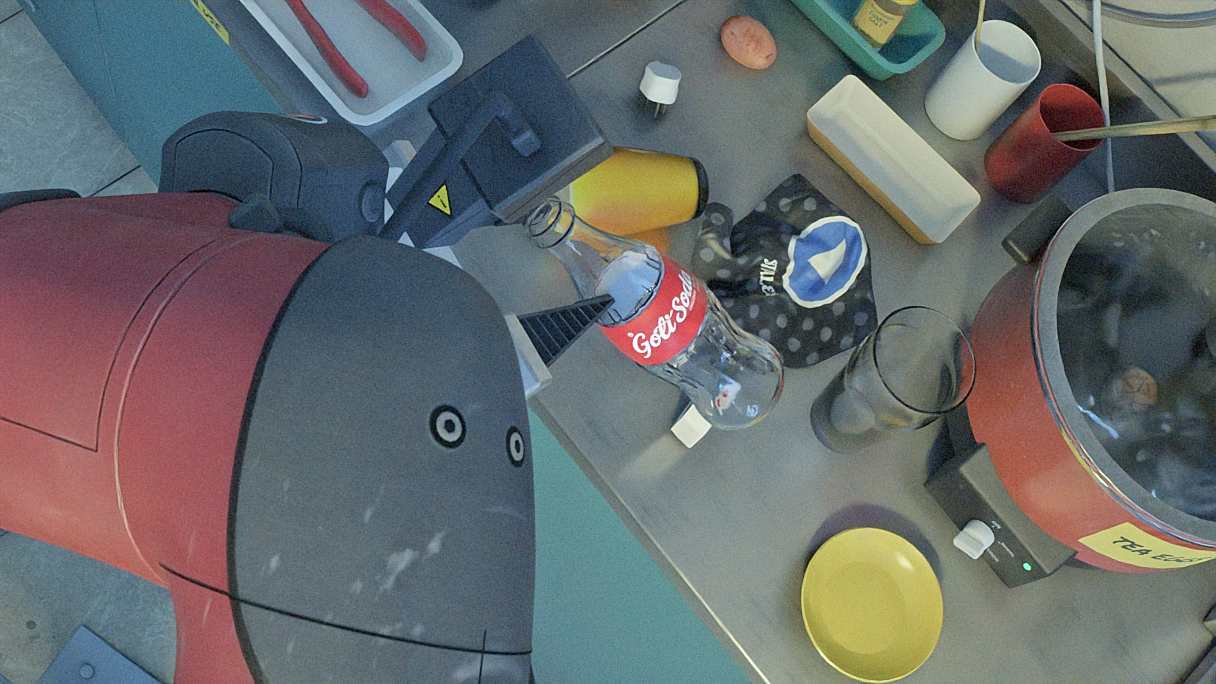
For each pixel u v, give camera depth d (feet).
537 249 3.263
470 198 1.230
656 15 3.578
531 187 1.190
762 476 2.959
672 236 3.261
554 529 3.745
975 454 2.674
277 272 0.807
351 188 1.271
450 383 0.737
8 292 0.923
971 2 3.370
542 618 4.436
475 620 0.700
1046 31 3.169
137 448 0.780
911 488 2.917
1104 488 2.305
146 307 0.823
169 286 0.827
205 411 0.753
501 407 0.762
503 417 0.761
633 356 1.877
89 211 1.027
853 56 3.441
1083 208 2.574
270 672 0.662
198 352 0.777
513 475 0.756
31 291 0.908
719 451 2.995
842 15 3.554
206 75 4.326
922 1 3.549
